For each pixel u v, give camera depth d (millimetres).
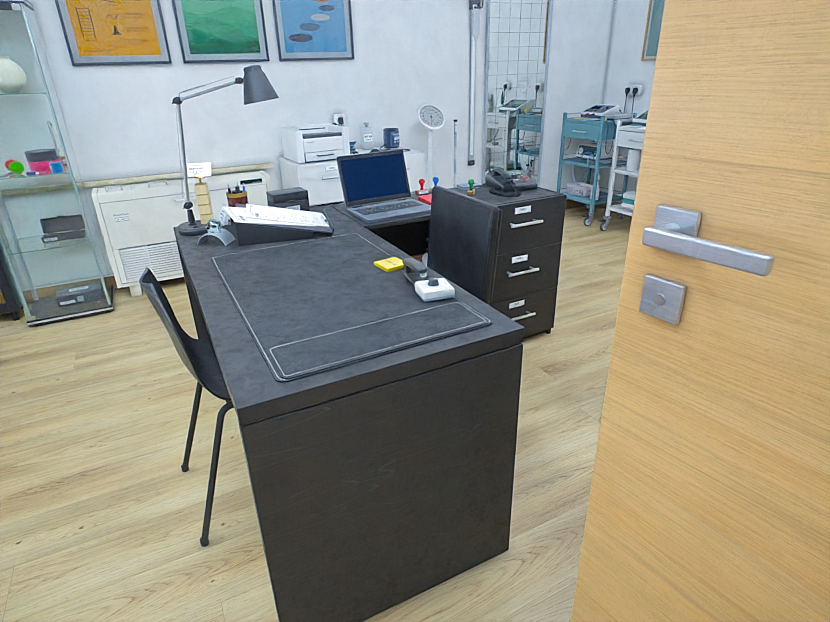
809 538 593
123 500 1738
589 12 4352
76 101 3011
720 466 660
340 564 1216
